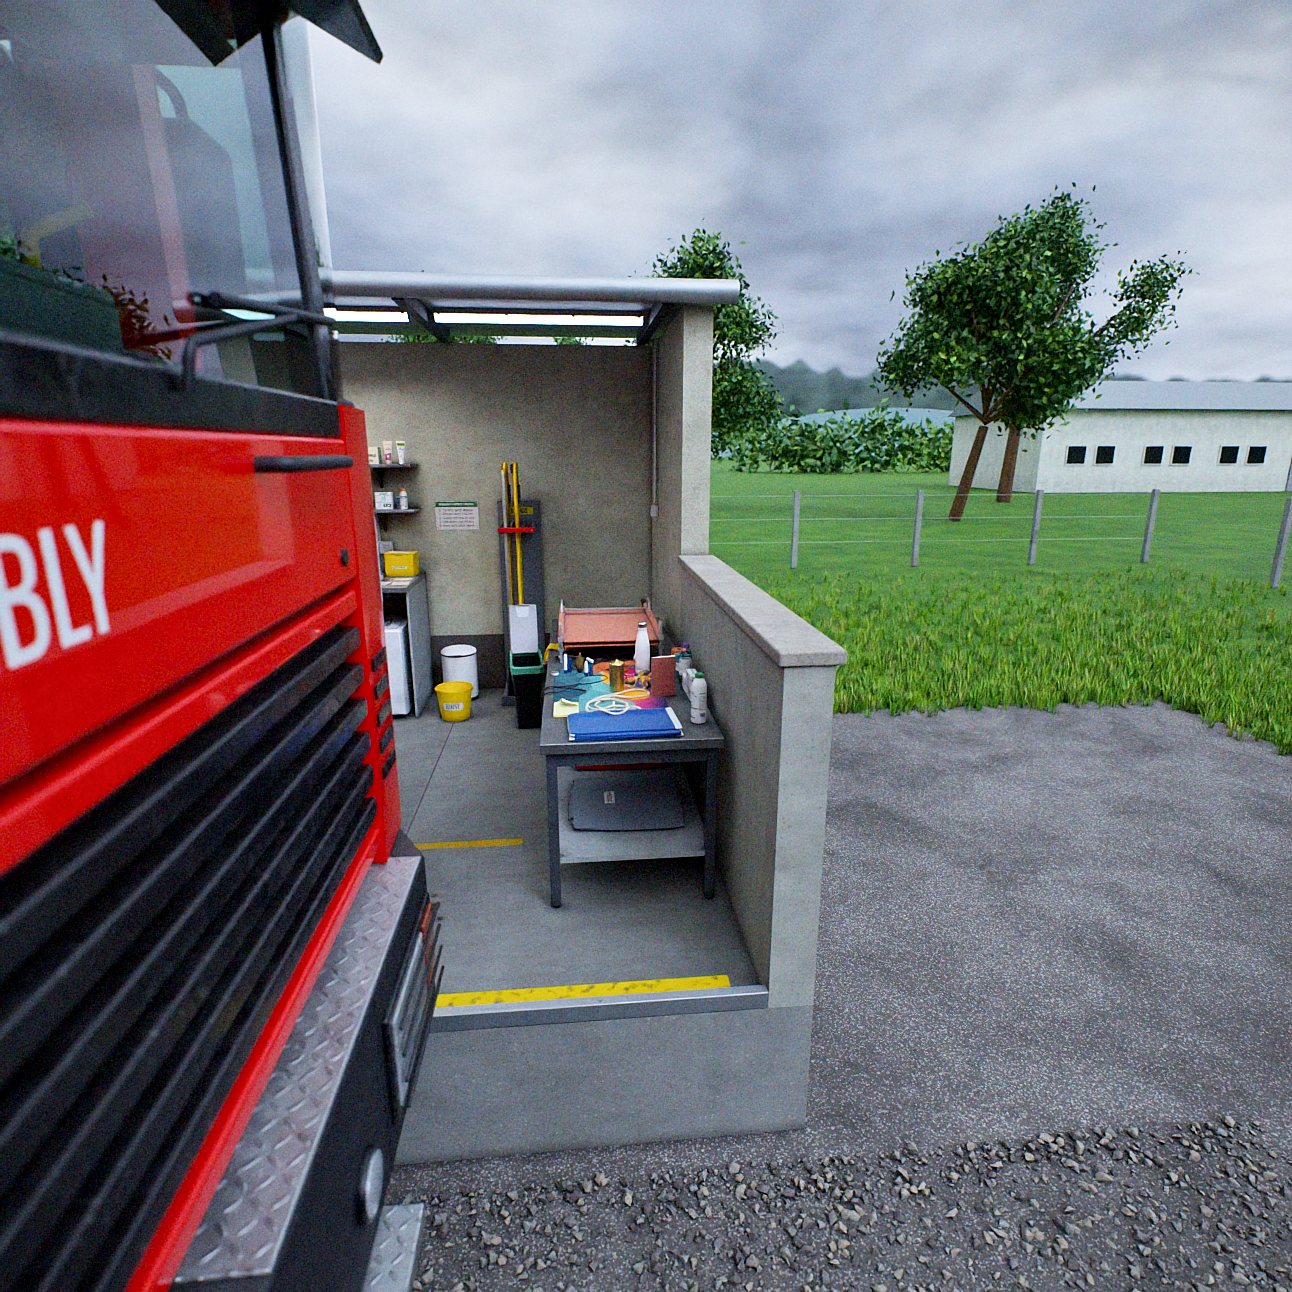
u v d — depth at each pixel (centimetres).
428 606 552.7
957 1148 250.5
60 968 61.2
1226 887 400.5
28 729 57.2
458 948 273.0
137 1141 70.8
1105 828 463.2
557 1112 245.8
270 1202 89.8
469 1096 240.8
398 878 158.0
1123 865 421.8
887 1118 261.8
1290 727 619.7
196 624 83.2
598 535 552.0
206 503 86.2
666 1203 231.8
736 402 2823.7
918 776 537.2
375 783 158.4
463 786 404.9
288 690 110.5
